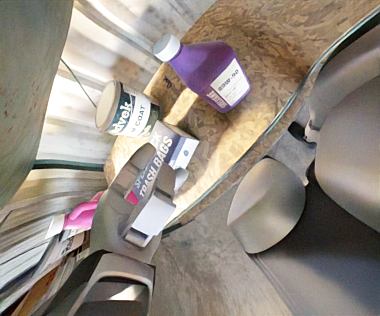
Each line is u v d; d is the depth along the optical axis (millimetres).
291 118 550
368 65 106
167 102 488
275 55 290
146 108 429
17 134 176
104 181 1185
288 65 268
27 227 938
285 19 280
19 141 194
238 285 589
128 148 588
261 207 94
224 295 620
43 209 895
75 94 582
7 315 1739
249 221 95
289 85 263
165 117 478
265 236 80
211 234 767
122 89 366
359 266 51
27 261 1275
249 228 93
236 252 639
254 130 299
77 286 60
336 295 56
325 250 55
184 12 651
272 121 280
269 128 290
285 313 496
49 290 657
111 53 577
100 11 435
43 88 223
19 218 838
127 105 372
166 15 592
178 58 181
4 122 135
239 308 577
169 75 513
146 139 519
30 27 128
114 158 659
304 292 63
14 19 110
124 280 68
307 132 403
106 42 522
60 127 613
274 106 280
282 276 69
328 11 233
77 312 60
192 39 482
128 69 694
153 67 775
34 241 1110
